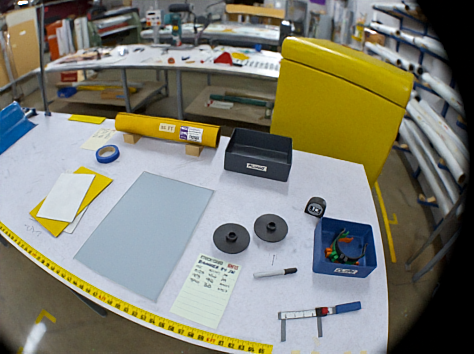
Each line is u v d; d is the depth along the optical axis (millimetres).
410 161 2347
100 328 1108
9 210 755
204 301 545
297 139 1470
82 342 1006
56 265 597
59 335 1007
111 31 5231
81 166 974
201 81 4345
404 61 2032
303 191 859
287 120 1478
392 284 1188
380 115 951
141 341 1073
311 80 1218
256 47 2827
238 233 691
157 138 1156
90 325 1113
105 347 1009
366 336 391
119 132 1212
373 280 528
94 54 3118
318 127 1307
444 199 1192
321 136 1313
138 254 655
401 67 2176
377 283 516
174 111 3323
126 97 2689
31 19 3756
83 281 568
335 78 1089
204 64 2242
